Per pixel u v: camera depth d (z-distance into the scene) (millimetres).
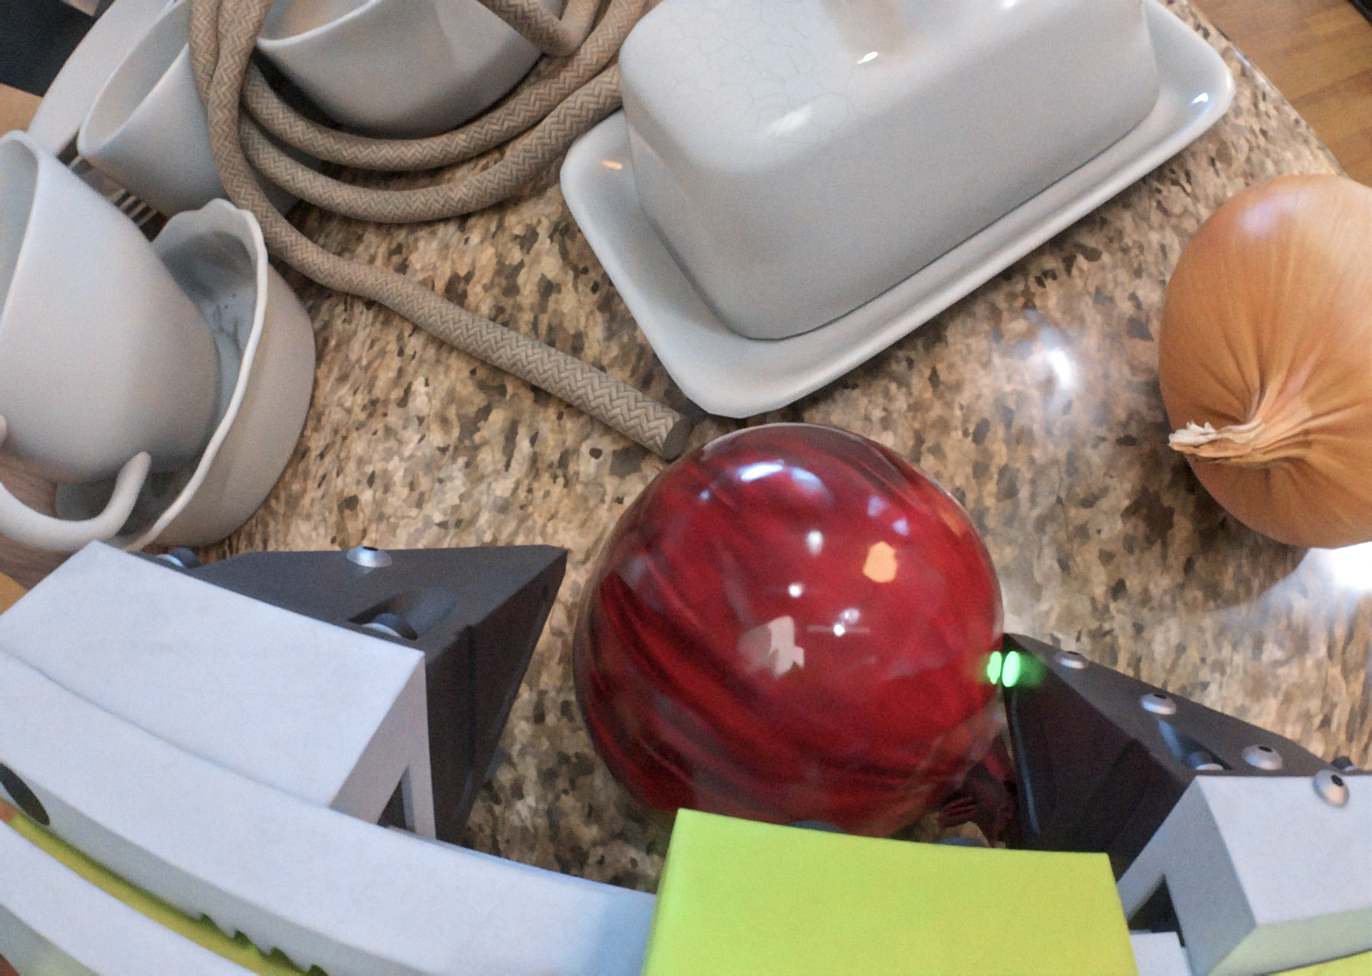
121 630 60
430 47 237
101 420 191
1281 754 74
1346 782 61
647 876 179
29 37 430
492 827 195
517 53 262
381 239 278
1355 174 960
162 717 53
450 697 81
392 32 224
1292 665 141
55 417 175
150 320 212
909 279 198
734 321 203
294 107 283
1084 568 168
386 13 212
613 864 182
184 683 57
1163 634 156
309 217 301
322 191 267
